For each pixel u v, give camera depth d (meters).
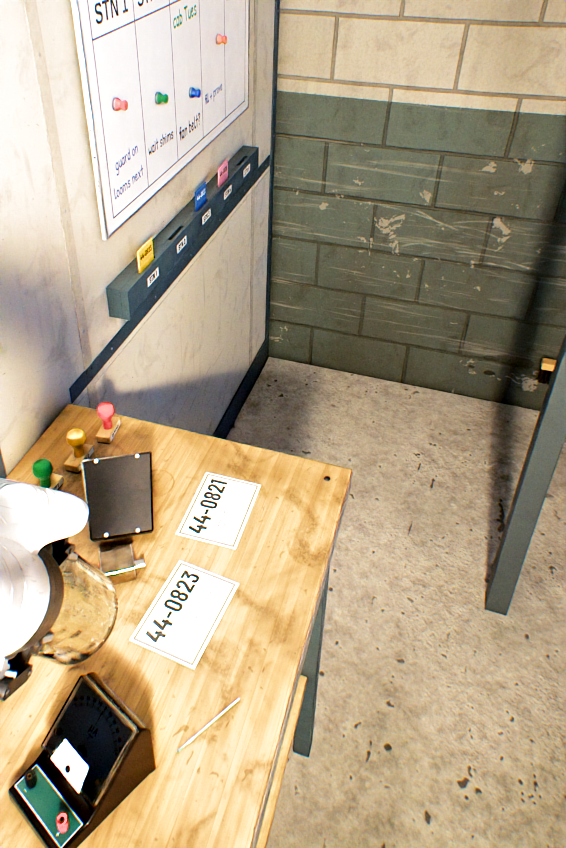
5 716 0.961
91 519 1.170
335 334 2.996
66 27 1.243
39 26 1.169
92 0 1.276
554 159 2.364
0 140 1.125
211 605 1.088
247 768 0.910
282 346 3.117
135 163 1.542
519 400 2.897
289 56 2.441
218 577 1.128
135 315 1.722
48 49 1.204
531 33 2.196
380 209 2.634
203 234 1.929
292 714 1.564
